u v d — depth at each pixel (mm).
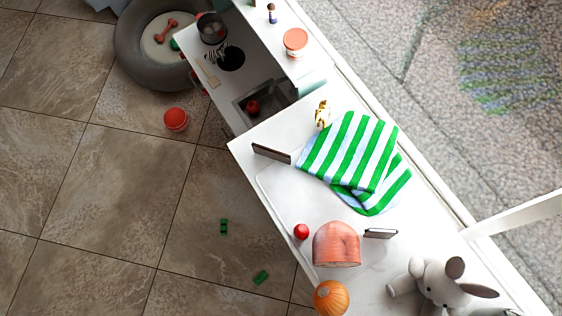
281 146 987
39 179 1899
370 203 903
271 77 1402
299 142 986
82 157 1919
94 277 1715
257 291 1635
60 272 1736
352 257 805
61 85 2074
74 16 2225
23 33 2217
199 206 1782
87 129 1969
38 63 2136
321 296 797
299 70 988
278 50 1013
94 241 1770
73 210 1830
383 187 925
